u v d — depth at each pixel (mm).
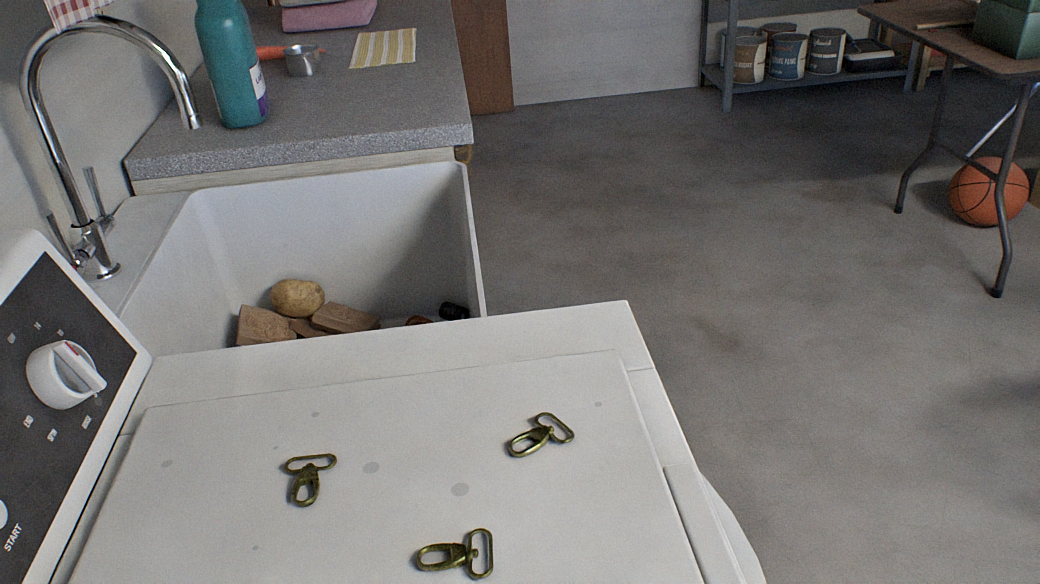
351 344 861
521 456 671
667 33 4086
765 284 2565
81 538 654
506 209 3161
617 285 2624
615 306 887
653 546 586
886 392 2085
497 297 2615
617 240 2882
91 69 1350
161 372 843
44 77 1189
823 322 2367
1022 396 2035
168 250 1243
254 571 593
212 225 1419
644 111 3984
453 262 1508
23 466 640
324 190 1414
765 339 2317
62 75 1246
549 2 3940
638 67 4163
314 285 1457
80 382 705
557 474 655
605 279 2661
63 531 653
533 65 4097
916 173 3169
